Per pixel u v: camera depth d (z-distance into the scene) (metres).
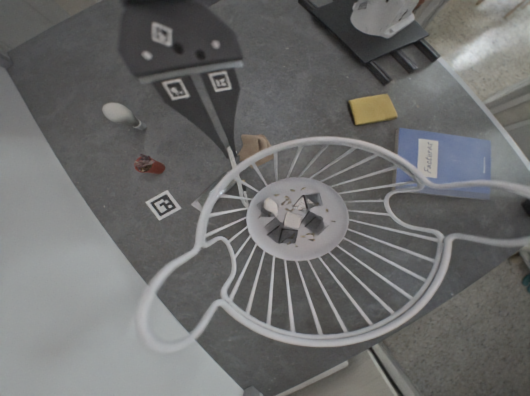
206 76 0.138
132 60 0.111
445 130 0.434
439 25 1.287
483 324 1.178
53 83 0.429
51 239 0.297
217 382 0.362
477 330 1.175
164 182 0.420
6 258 0.226
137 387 0.247
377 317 0.411
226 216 0.418
